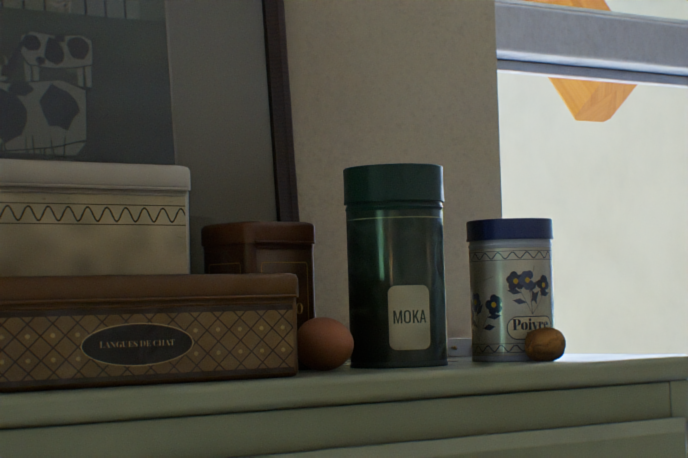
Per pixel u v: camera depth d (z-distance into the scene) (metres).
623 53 2.033
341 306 1.628
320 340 1.305
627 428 1.395
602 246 3.730
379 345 1.353
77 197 1.265
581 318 3.781
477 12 1.757
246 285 1.205
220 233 1.351
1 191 1.225
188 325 1.177
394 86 1.684
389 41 1.683
